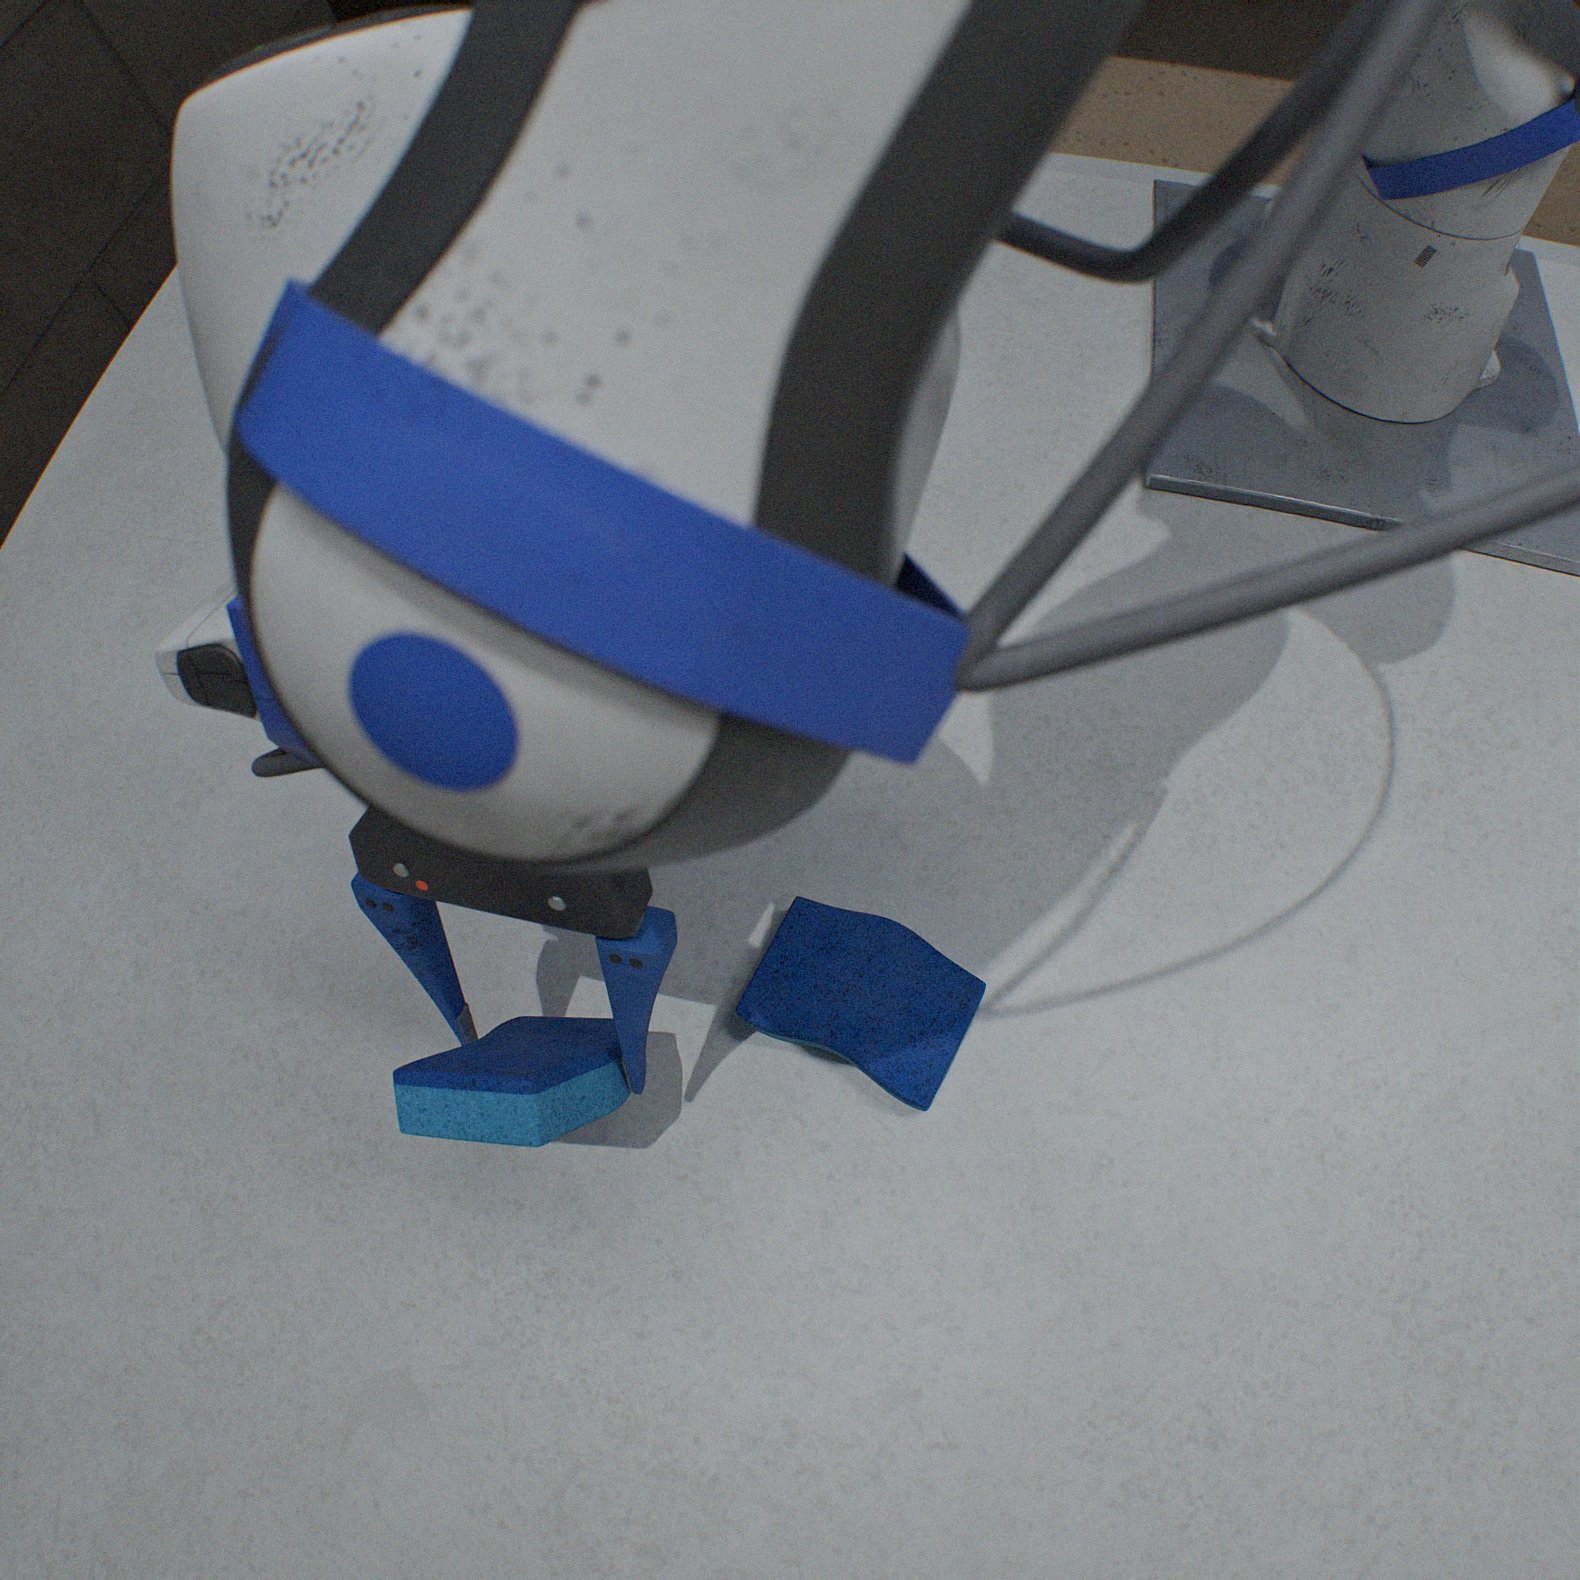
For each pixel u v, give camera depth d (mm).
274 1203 497
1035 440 614
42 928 576
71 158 980
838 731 132
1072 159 720
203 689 279
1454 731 514
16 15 875
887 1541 407
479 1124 371
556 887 326
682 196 92
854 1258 459
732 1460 430
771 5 81
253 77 157
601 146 91
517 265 98
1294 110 108
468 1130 372
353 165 169
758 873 534
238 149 164
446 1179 493
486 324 101
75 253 1025
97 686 639
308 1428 451
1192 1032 477
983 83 84
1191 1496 397
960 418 626
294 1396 458
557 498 106
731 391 103
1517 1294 406
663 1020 511
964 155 89
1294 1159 448
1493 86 378
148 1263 491
